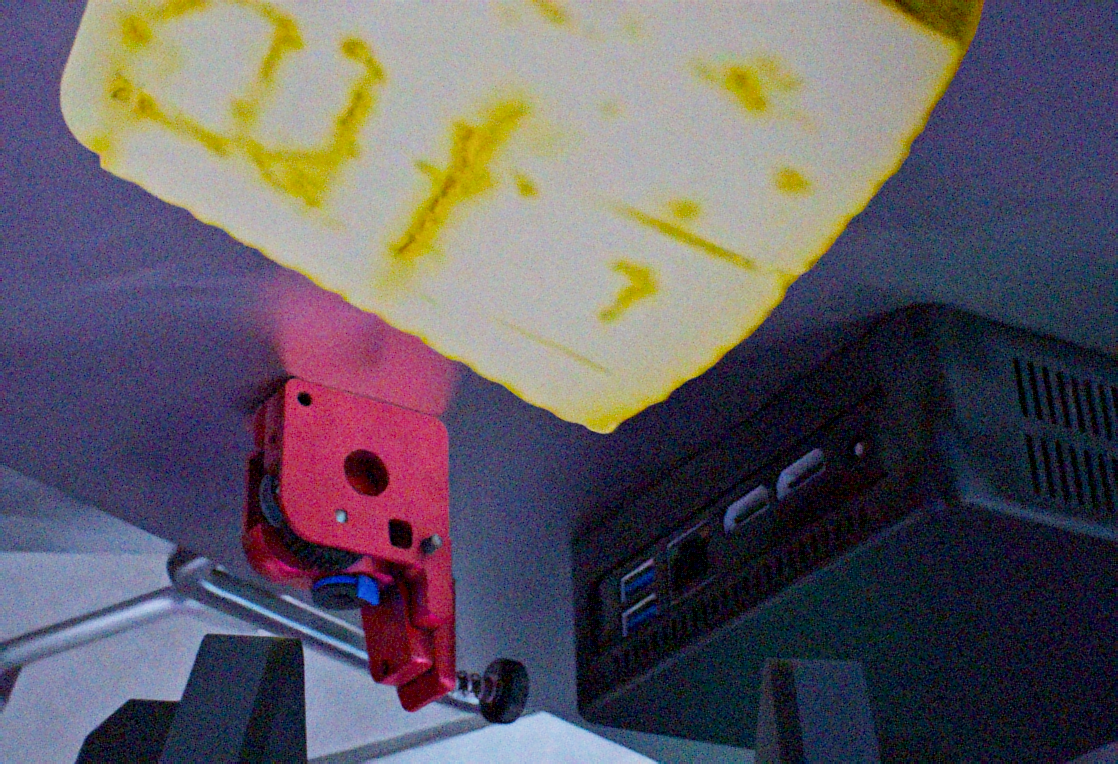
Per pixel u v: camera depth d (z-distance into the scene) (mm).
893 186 338
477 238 299
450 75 275
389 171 294
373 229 306
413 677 390
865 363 378
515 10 262
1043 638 410
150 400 393
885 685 430
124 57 294
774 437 398
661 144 272
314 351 379
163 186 315
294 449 380
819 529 378
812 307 372
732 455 410
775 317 374
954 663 421
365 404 394
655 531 429
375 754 721
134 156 311
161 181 314
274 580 390
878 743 142
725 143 268
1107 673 430
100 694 800
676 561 422
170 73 294
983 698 441
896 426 365
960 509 354
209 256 349
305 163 299
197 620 785
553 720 665
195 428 404
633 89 265
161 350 377
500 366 322
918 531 361
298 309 366
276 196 307
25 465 416
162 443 409
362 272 315
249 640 144
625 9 255
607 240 290
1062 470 369
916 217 346
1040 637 410
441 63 274
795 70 254
